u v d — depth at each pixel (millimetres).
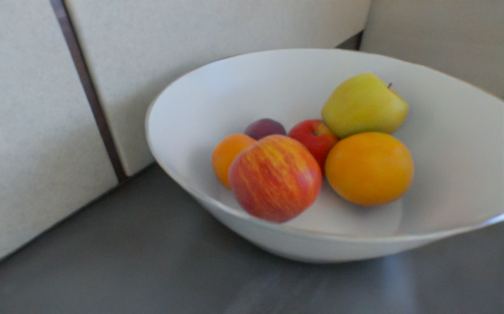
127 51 301
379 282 266
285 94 404
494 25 676
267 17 458
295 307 251
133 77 318
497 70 708
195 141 335
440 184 287
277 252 245
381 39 808
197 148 334
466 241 297
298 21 533
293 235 172
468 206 228
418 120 337
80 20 255
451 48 730
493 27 678
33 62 240
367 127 306
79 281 273
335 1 614
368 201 281
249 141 304
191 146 325
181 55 357
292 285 266
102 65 286
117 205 345
